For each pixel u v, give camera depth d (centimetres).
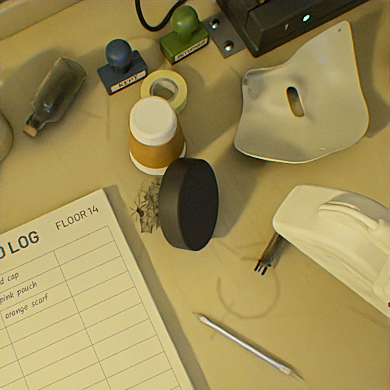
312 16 51.8
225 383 47.3
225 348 48.0
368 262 24.2
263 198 51.2
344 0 52.1
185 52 54.2
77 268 49.5
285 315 48.3
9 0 53.9
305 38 55.2
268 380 47.0
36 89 56.1
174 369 46.6
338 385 46.5
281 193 51.2
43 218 51.0
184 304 49.3
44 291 49.2
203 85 54.7
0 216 52.9
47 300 49.0
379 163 51.2
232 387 47.1
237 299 49.0
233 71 54.9
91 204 51.0
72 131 54.6
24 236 50.7
